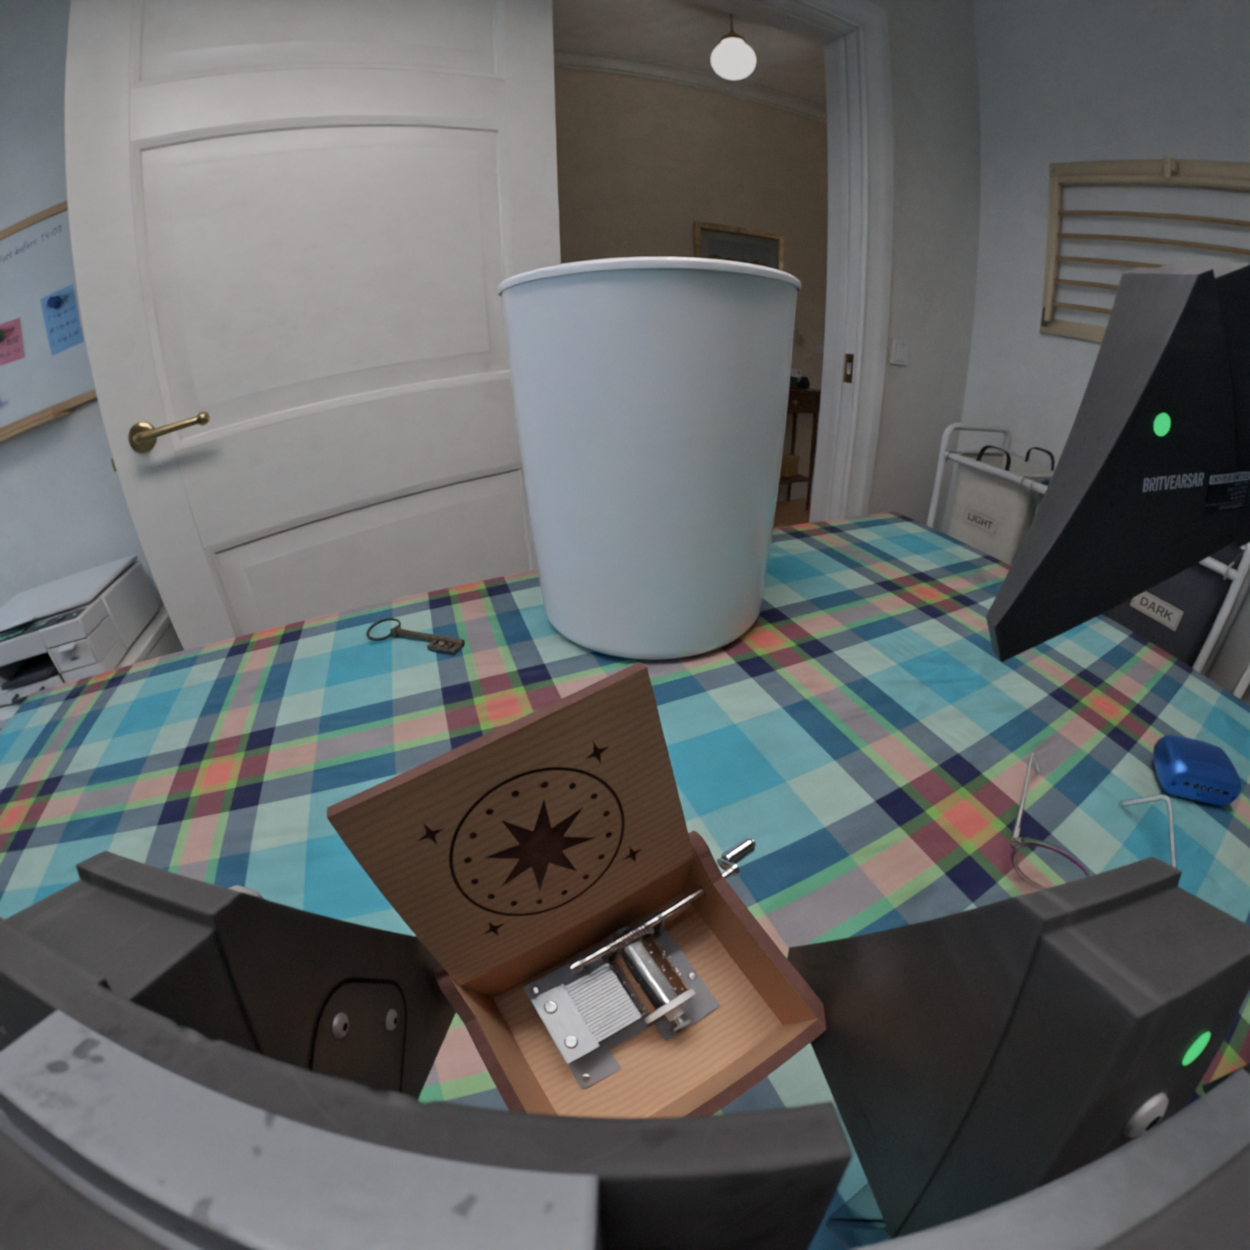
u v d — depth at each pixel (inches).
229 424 27.30
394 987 2.88
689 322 13.38
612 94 72.39
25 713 16.72
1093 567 3.39
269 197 21.78
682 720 17.35
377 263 28.23
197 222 19.85
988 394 57.30
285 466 30.64
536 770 3.36
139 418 22.93
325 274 26.57
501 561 44.99
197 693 18.75
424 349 33.19
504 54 24.08
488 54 23.82
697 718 17.41
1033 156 36.39
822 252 104.99
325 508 33.69
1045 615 3.72
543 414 16.24
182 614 29.51
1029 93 31.87
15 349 21.21
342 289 27.75
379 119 22.78
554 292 13.54
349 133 22.48
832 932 10.45
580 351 14.24
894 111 37.19
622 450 15.63
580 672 19.89
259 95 17.48
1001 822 12.44
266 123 18.87
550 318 14.10
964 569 27.63
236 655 21.43
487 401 37.80
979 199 45.91
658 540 17.21
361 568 37.45
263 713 17.71
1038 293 44.84
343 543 35.76
